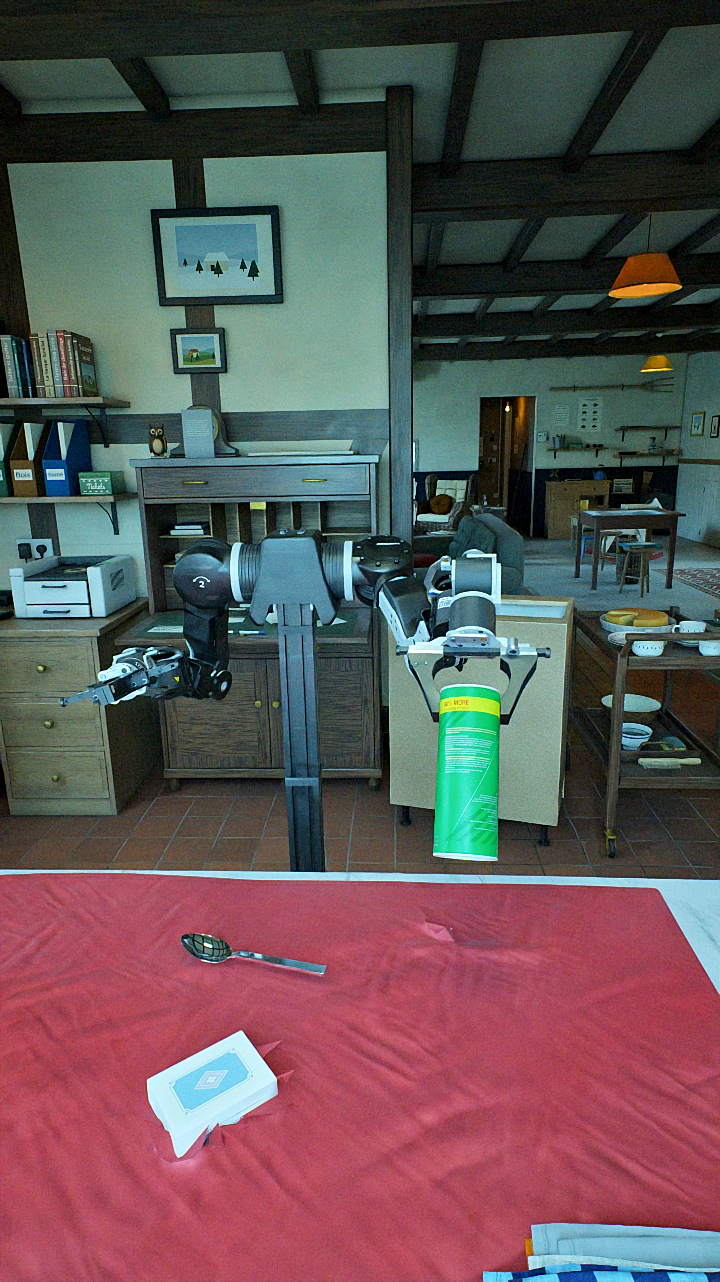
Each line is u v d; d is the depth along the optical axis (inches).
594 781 122.33
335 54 99.85
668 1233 21.51
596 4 76.54
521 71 105.59
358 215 113.41
